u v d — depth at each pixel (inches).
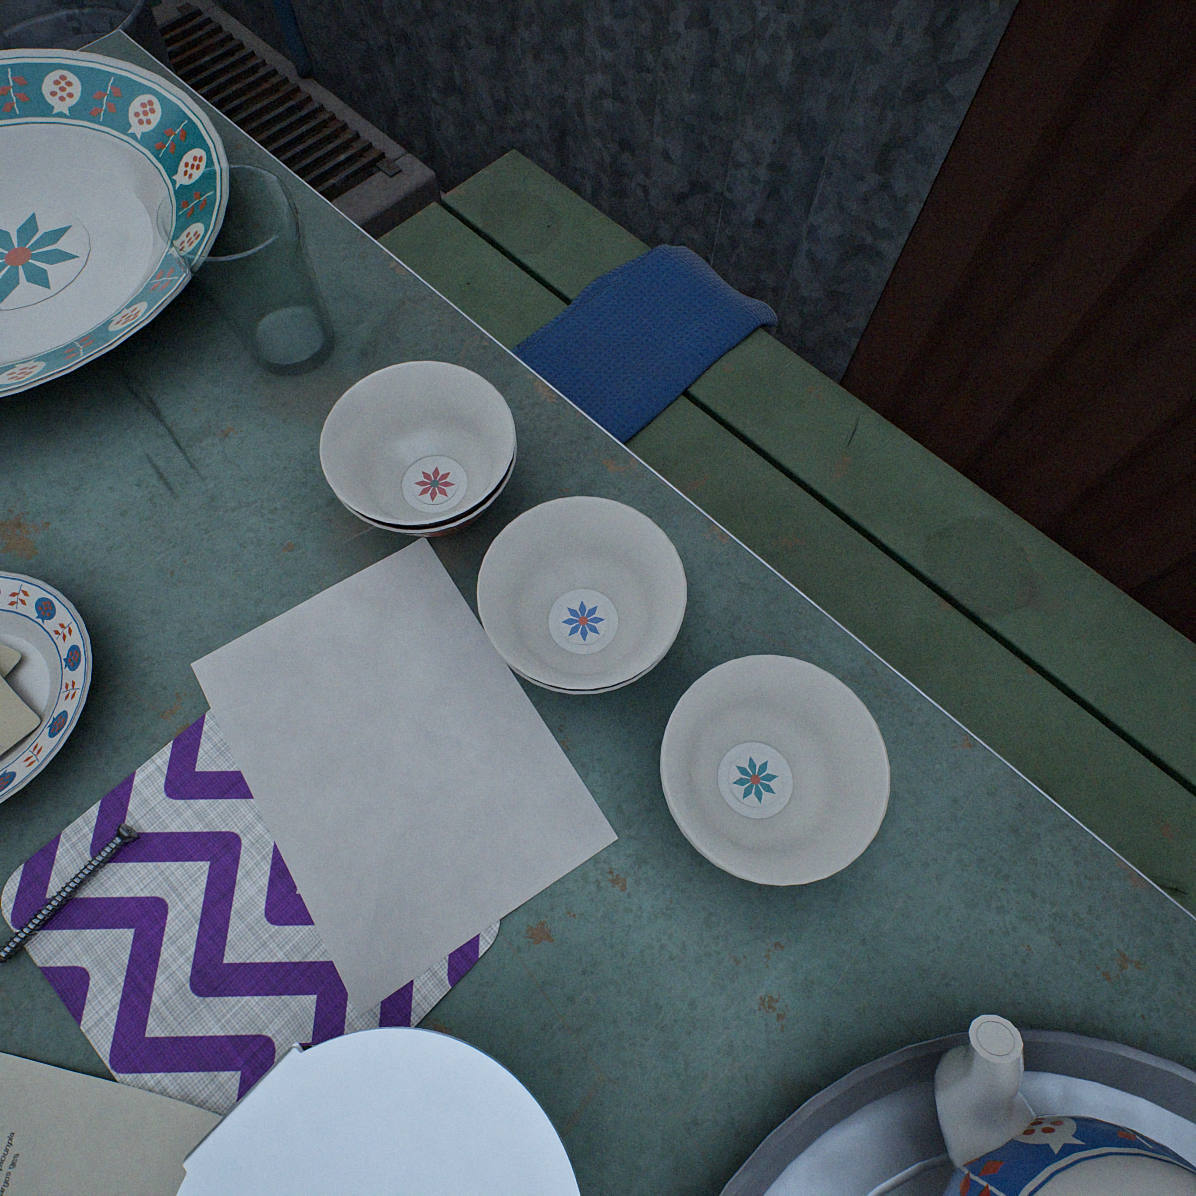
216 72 49.42
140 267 20.73
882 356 37.65
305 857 15.21
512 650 14.74
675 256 37.79
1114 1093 13.92
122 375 19.65
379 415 17.22
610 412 34.19
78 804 15.57
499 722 16.39
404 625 17.16
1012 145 26.86
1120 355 29.89
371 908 14.88
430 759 16.06
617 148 41.34
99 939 14.58
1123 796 28.60
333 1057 11.31
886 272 34.93
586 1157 13.48
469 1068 11.30
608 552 16.45
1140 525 33.87
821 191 33.64
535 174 40.39
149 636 16.98
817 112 32.00
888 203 32.51
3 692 15.82
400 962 14.53
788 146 33.99
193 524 18.06
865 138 30.50
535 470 18.84
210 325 20.33
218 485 18.48
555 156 45.46
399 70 50.76
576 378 35.07
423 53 47.48
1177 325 27.22
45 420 19.07
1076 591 31.80
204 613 17.21
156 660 16.77
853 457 34.07
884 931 15.00
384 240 38.37
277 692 16.47
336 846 15.30
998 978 14.73
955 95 27.68
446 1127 11.03
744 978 14.63
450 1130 11.01
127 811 15.49
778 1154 13.07
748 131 34.24
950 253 31.33
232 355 19.97
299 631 17.08
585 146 42.63
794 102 32.12
